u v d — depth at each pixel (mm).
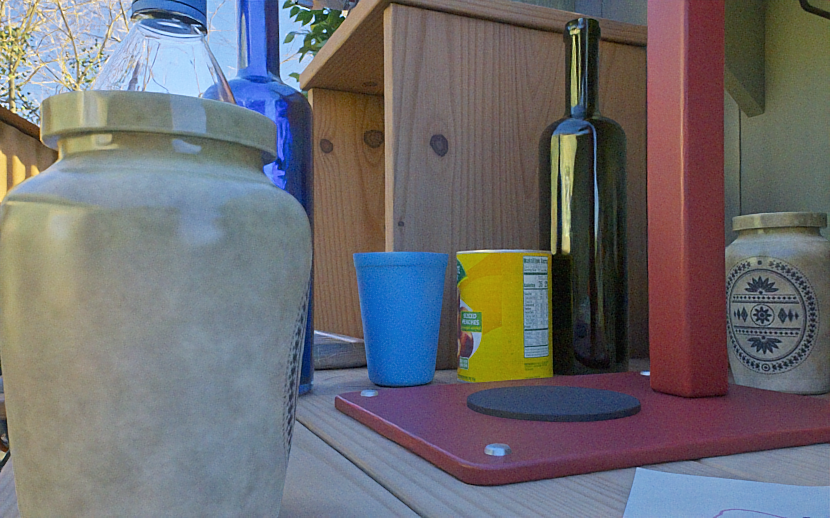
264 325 184
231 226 176
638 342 709
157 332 168
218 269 173
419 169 609
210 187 176
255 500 189
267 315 185
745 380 500
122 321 166
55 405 168
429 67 616
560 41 677
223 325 175
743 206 660
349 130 873
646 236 718
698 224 419
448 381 543
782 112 624
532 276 519
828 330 479
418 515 232
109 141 179
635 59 716
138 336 167
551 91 671
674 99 423
